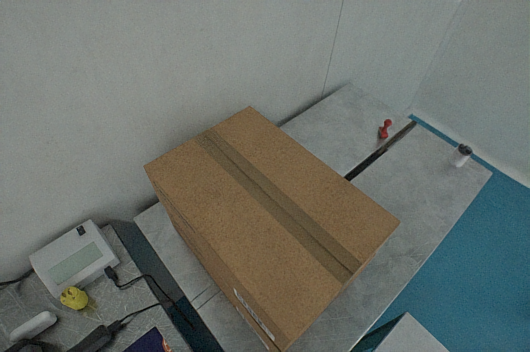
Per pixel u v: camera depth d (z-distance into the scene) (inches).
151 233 29.82
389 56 53.84
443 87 75.68
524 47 59.39
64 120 21.55
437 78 75.69
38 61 18.05
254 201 20.39
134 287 26.63
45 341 23.80
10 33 16.50
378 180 34.32
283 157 22.84
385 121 36.91
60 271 25.13
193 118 30.32
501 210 66.23
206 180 21.39
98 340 22.62
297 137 38.23
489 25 61.26
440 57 72.21
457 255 59.65
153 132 27.99
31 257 24.96
